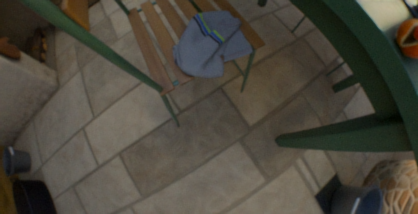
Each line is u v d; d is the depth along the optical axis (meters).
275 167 0.773
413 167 0.380
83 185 0.767
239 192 0.752
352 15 0.130
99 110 0.874
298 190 0.735
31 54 0.864
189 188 0.764
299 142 0.553
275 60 0.912
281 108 0.847
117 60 0.213
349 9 0.128
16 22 0.718
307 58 0.914
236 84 0.881
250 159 0.789
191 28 0.396
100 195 0.755
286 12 1.006
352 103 0.832
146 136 0.832
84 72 0.942
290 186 0.744
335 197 0.673
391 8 0.117
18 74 0.549
